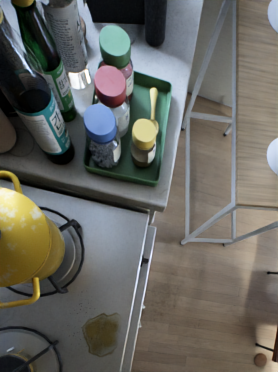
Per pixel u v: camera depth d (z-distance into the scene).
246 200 0.610
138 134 0.325
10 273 0.274
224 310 1.344
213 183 1.330
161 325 1.274
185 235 1.176
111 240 0.430
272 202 0.625
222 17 0.736
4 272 0.271
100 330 0.426
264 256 1.393
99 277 0.426
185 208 1.179
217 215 0.745
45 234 0.285
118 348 0.432
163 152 0.409
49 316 0.410
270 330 1.401
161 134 0.406
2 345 0.394
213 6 0.859
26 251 0.274
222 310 1.342
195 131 1.309
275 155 0.596
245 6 0.609
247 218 1.371
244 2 0.608
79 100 0.383
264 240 1.392
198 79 0.963
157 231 1.269
